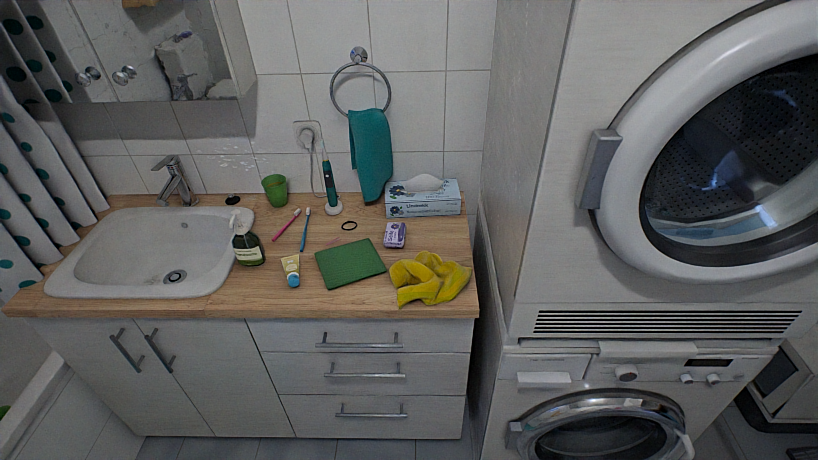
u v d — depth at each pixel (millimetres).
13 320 1709
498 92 984
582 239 710
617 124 585
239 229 1087
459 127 1266
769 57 470
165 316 1075
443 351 1182
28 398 1189
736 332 862
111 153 1353
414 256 1179
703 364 962
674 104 510
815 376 1359
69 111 1263
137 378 1315
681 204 900
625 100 555
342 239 1242
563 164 619
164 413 1459
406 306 1044
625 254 671
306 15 1077
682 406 1094
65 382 1292
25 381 1708
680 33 501
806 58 488
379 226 1283
